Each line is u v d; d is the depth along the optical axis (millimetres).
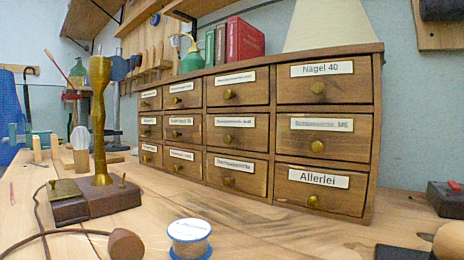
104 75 291
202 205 325
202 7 625
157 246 203
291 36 321
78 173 455
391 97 360
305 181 284
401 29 327
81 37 1606
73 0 1004
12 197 245
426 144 317
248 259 188
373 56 217
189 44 748
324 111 267
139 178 460
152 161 555
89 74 281
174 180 459
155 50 838
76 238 191
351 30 250
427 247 159
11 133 654
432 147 309
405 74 335
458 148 274
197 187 416
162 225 252
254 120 335
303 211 293
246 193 360
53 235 185
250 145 344
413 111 332
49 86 1500
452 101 277
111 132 811
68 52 1603
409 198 298
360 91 231
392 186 365
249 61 330
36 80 1395
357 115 236
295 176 294
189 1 582
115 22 1301
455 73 268
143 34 956
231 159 370
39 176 395
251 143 343
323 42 262
